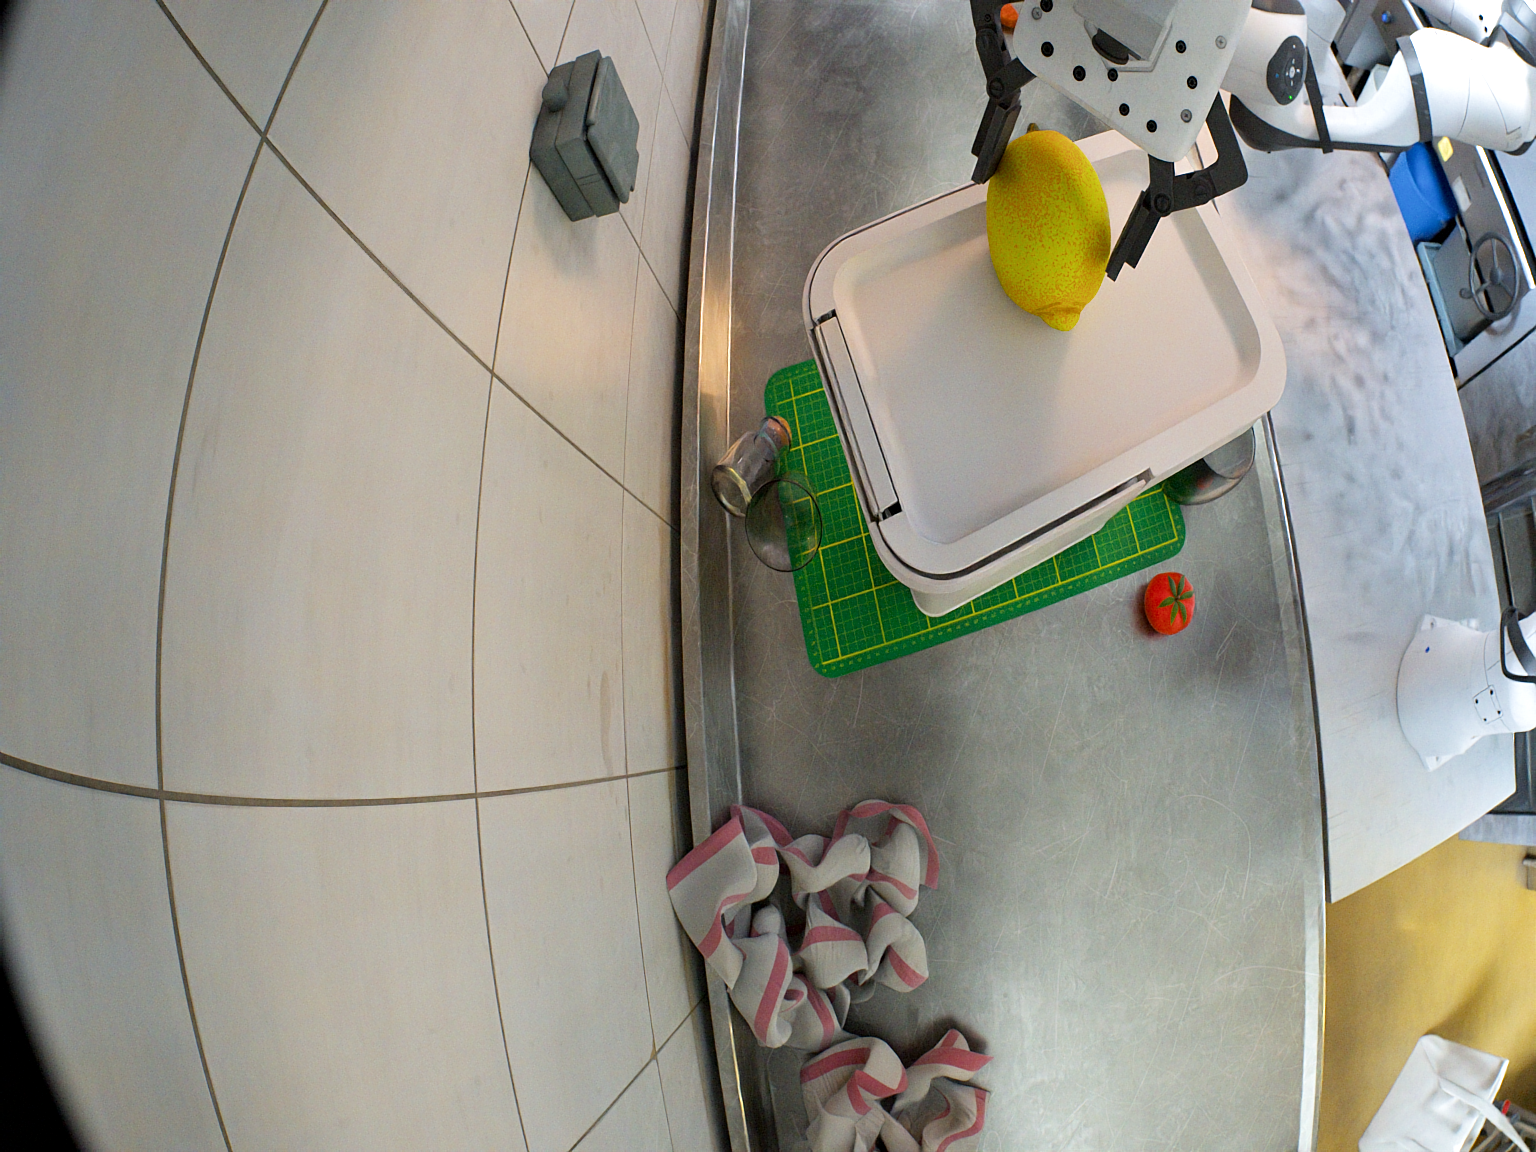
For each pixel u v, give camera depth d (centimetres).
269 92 12.8
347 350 19.6
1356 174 90.8
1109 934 59.8
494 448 32.2
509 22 31.1
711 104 72.4
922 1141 49.8
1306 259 85.9
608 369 49.3
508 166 33.1
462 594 28.0
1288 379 81.0
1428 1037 120.6
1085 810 63.1
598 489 46.4
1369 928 134.4
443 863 22.7
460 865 24.0
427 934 20.1
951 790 63.7
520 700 32.5
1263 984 57.4
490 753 28.6
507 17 30.8
